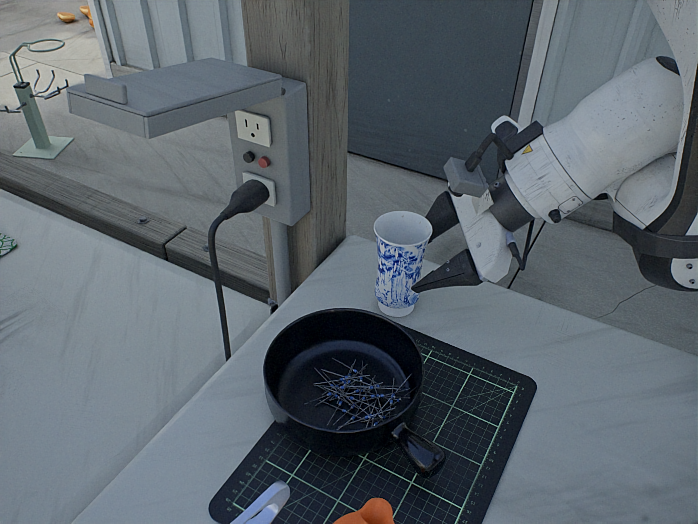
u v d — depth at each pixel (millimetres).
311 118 674
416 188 2517
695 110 459
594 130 543
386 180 2564
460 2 2100
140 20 2939
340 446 536
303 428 533
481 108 2284
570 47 2021
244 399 622
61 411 874
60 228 1233
